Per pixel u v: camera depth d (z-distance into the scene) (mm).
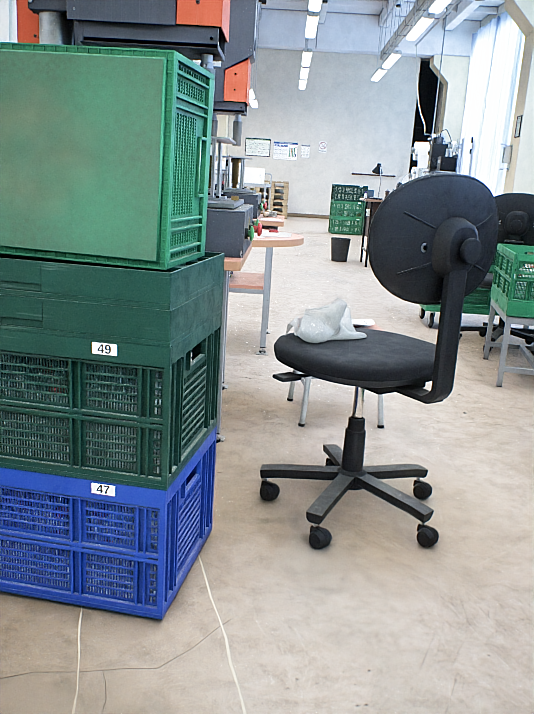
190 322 1417
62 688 1249
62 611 1465
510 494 2168
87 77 1295
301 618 1490
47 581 1485
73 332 1328
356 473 1949
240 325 4391
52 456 1413
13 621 1423
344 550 1777
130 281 1282
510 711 1260
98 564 1448
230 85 3538
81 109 1312
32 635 1384
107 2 1776
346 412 2848
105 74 1288
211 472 1747
